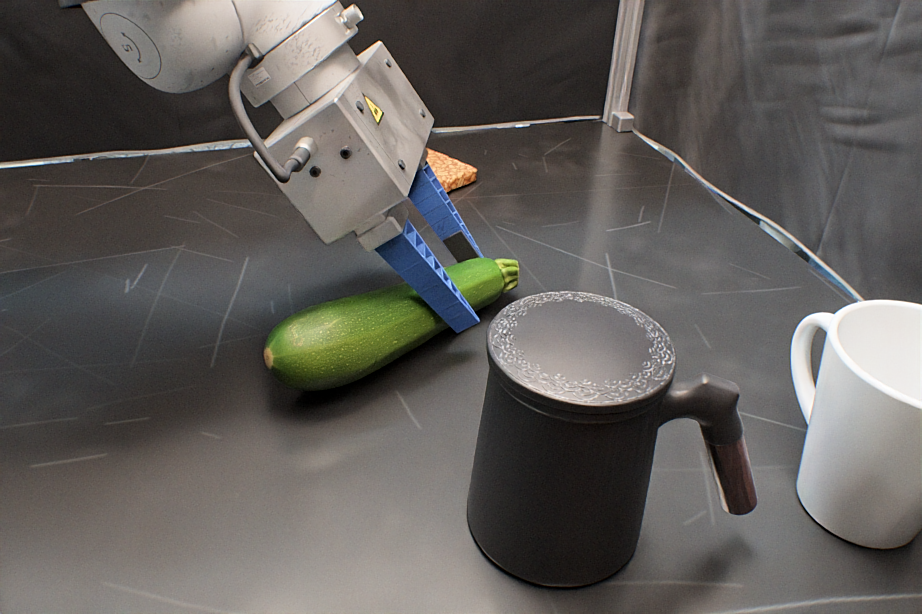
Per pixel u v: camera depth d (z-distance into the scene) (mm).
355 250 595
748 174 672
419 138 467
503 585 340
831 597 339
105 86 705
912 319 367
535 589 339
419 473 397
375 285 553
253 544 354
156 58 364
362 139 388
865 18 529
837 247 581
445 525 368
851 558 358
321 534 361
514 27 788
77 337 486
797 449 421
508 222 646
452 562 350
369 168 396
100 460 395
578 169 749
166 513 368
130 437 411
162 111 729
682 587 342
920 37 482
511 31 789
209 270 562
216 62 378
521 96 834
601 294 553
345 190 404
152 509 369
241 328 501
